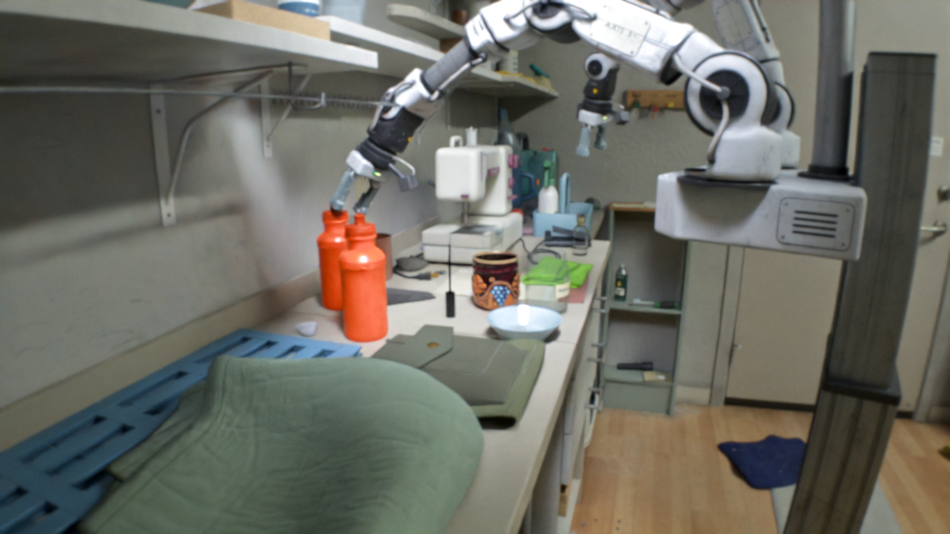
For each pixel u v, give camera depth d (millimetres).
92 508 406
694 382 2406
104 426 538
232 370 530
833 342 724
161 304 718
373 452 420
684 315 2198
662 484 1854
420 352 657
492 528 429
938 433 1990
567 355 772
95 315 615
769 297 2218
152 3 342
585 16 679
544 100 2317
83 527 366
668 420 2286
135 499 401
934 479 1700
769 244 614
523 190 2139
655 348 2426
